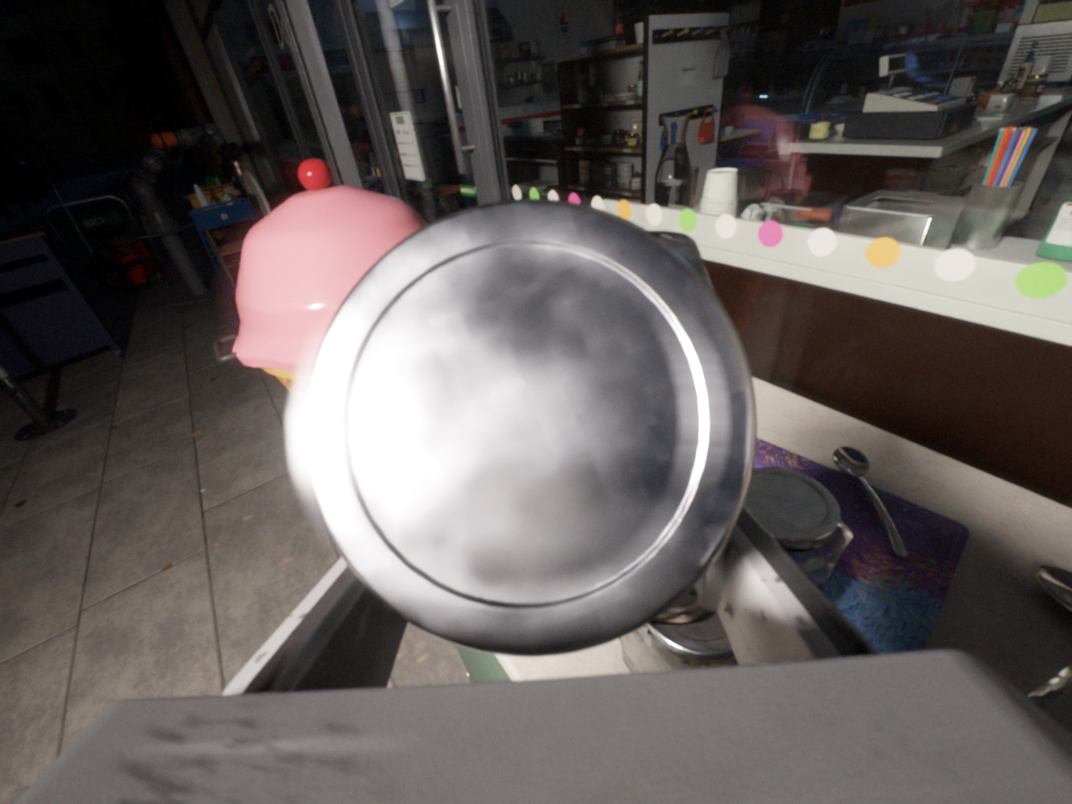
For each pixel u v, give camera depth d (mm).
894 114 1925
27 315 2847
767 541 83
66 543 1775
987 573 368
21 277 2772
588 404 63
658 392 62
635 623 59
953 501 429
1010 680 304
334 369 68
